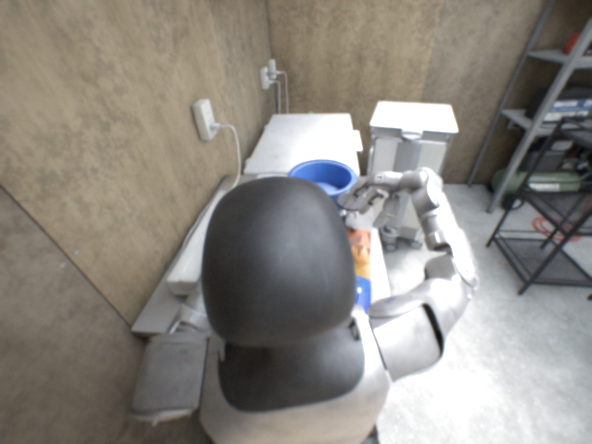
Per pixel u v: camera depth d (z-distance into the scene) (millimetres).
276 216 159
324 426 265
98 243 516
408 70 1921
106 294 538
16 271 387
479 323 1420
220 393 256
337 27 1804
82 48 478
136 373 632
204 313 488
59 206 441
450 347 1330
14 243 383
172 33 738
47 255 426
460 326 1411
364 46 1856
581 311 1459
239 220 162
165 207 726
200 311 485
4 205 371
